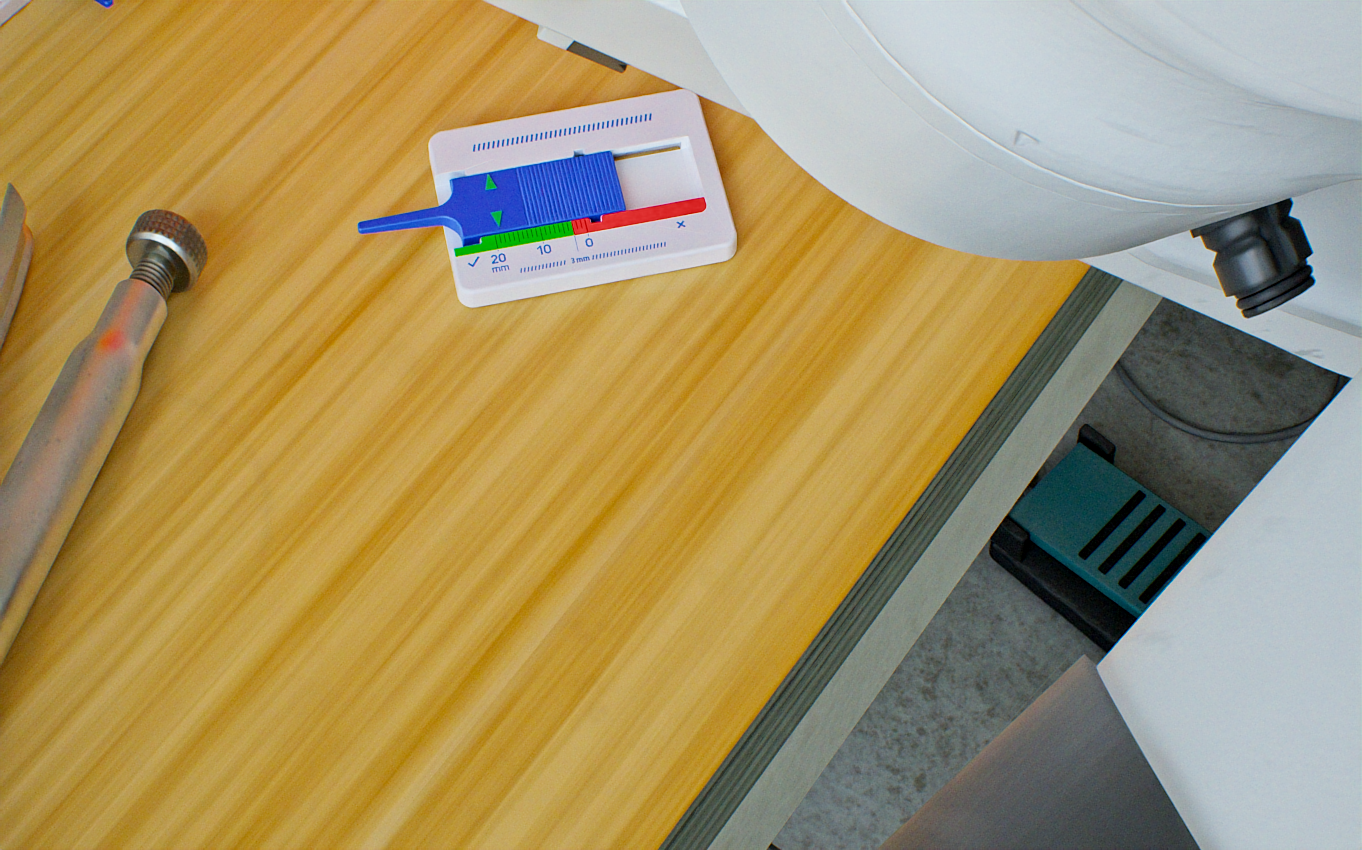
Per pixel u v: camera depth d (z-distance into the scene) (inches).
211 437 23.00
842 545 22.43
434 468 22.84
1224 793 7.03
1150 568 57.14
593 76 25.36
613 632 21.94
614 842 20.88
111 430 22.49
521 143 24.60
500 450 22.95
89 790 21.10
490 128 24.70
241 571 22.24
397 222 24.05
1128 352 62.25
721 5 11.02
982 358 23.54
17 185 24.55
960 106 9.78
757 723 21.63
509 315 23.76
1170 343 62.41
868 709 56.90
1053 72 9.36
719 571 22.28
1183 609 7.82
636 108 24.86
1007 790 7.54
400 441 22.99
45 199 24.46
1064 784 7.35
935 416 23.18
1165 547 57.45
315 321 23.70
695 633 21.94
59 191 24.51
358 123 25.01
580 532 22.48
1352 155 9.68
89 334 23.60
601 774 21.21
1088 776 7.30
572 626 21.97
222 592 22.13
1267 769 7.00
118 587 22.14
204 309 23.77
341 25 25.70
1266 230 11.40
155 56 25.45
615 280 23.94
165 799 21.06
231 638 21.88
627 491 22.72
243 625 21.95
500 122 24.74
